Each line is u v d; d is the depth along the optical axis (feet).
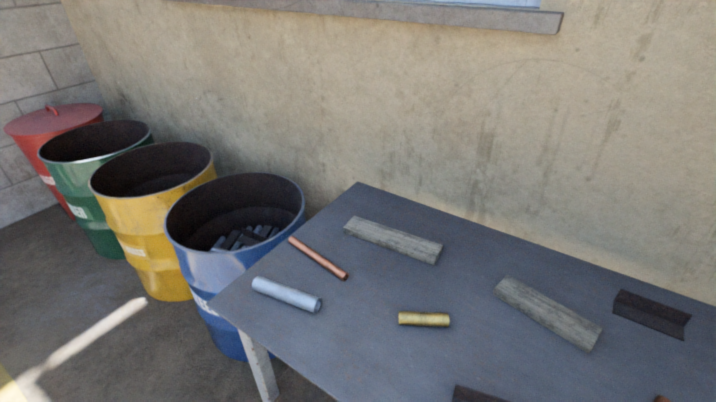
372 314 2.519
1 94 6.110
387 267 2.883
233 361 4.412
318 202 4.929
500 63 2.764
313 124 4.250
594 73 2.456
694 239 2.594
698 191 2.444
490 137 3.094
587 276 2.760
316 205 4.988
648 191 2.613
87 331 4.807
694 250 2.627
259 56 4.216
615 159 2.634
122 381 4.237
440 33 2.912
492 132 3.062
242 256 3.431
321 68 3.778
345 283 2.755
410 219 3.379
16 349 4.611
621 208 2.772
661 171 2.509
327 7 3.255
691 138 2.329
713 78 2.137
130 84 6.400
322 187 4.723
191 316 4.968
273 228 5.034
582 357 2.226
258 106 4.668
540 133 2.845
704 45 2.092
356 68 3.531
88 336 4.744
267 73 4.277
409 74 3.240
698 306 2.515
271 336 2.393
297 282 2.774
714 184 2.376
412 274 2.816
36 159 5.884
